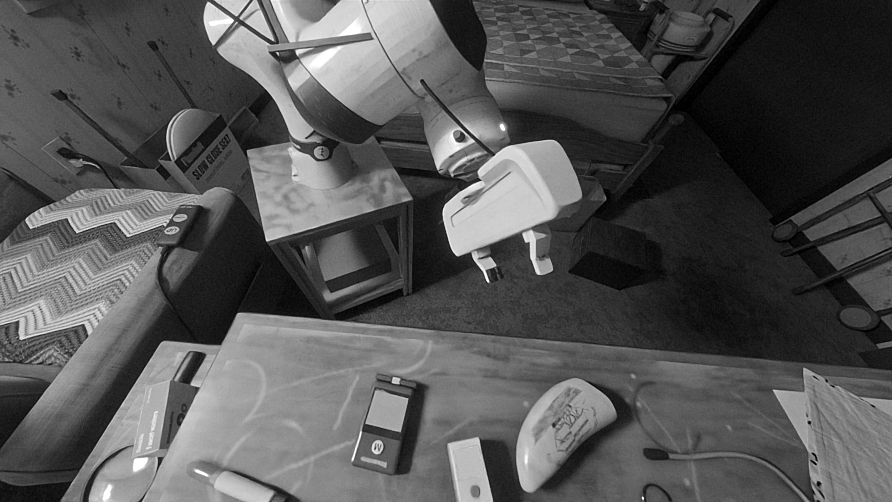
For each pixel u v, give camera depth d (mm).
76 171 1029
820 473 320
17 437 424
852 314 1349
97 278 679
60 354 568
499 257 1454
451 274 1371
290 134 673
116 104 1137
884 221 1347
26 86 888
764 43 1984
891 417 362
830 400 369
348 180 799
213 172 1367
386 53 216
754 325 1343
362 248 1114
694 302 1391
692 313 1354
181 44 1388
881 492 314
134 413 465
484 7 1740
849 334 1357
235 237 776
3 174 764
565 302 1332
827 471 322
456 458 275
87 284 669
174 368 508
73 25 984
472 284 1348
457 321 1234
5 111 850
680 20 2173
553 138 1314
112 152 1140
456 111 276
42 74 920
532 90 1203
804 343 1309
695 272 1502
